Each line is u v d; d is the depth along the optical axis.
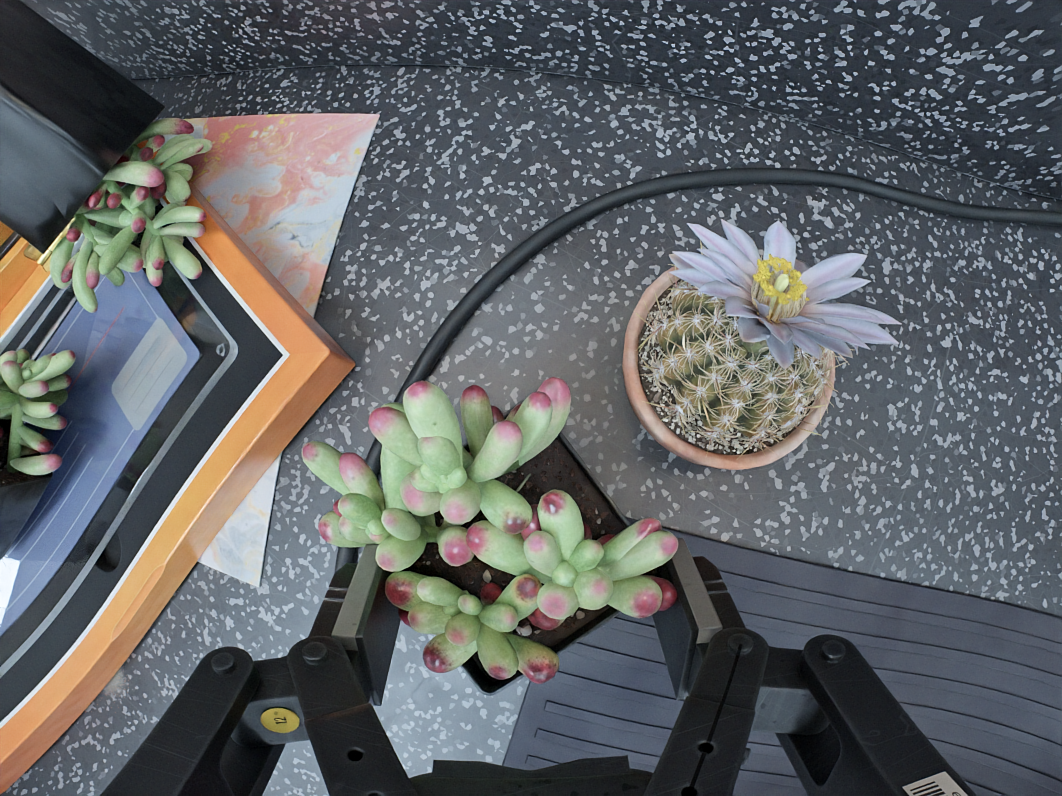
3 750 0.180
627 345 0.153
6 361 0.158
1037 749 0.167
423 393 0.094
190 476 0.188
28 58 0.141
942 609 0.178
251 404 0.189
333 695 0.089
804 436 0.146
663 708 0.184
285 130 0.232
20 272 0.206
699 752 0.072
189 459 0.192
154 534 0.186
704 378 0.131
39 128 0.137
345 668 0.096
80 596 0.189
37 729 0.181
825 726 0.096
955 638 0.176
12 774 0.194
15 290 0.209
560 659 0.190
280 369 0.189
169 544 0.185
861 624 0.181
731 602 0.120
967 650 0.174
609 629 0.190
